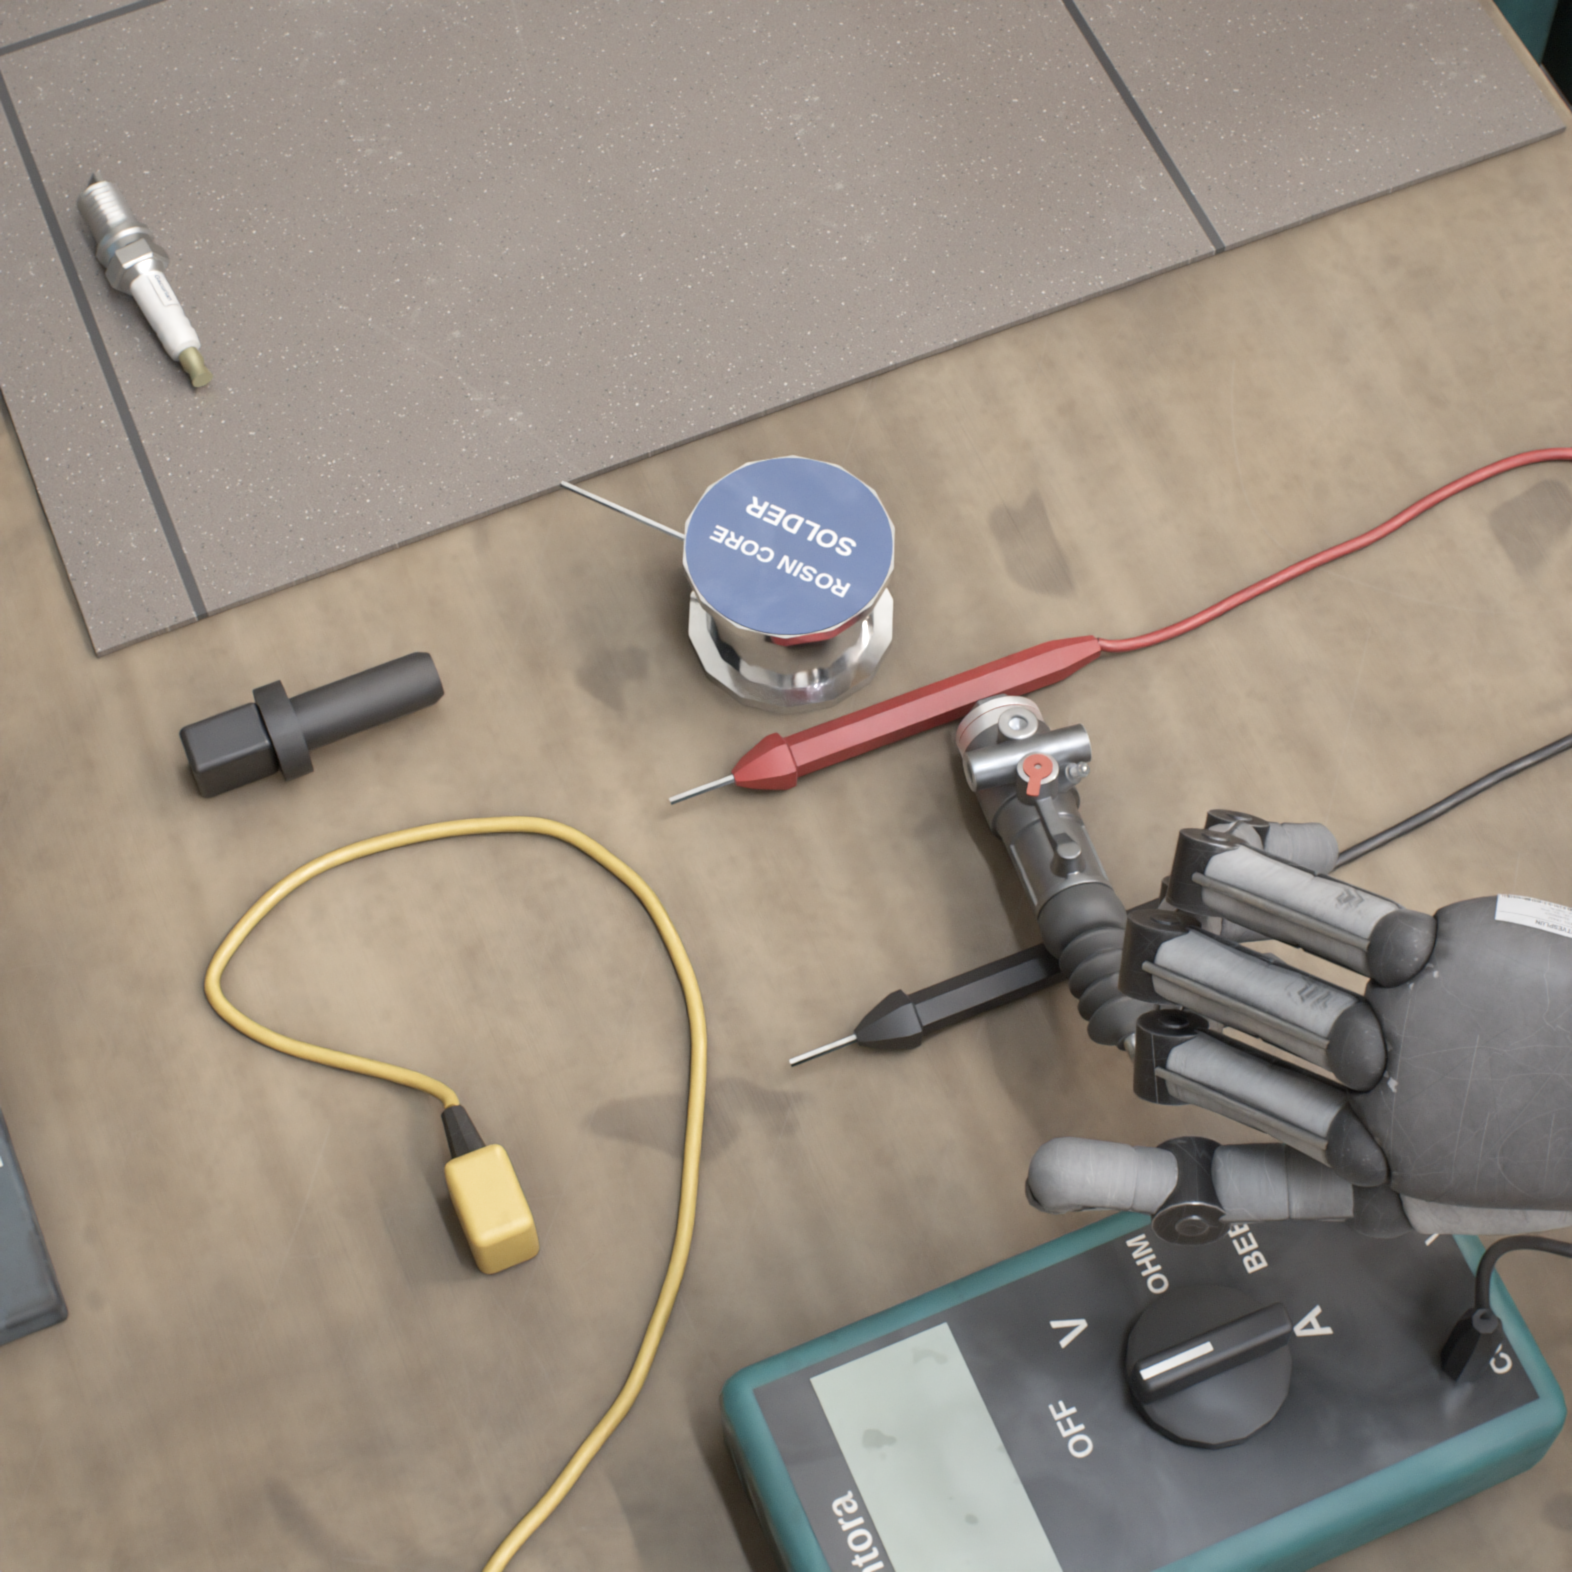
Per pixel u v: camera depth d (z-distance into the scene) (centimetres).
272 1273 79.1
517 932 83.5
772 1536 72.9
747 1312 78.5
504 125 95.9
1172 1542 71.5
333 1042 82.1
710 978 82.8
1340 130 95.4
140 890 84.2
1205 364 91.7
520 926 83.6
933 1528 71.7
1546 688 86.5
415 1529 76.0
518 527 89.4
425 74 96.9
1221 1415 72.3
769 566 83.9
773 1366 73.8
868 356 91.7
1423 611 87.7
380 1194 80.1
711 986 82.7
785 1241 79.4
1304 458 90.2
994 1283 74.6
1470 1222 65.1
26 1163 80.6
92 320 92.7
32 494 90.2
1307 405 91.0
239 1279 79.1
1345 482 89.8
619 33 97.6
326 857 84.2
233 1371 77.9
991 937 83.2
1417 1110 62.7
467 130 95.9
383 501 89.6
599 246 93.7
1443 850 84.2
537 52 97.3
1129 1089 81.1
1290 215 93.9
